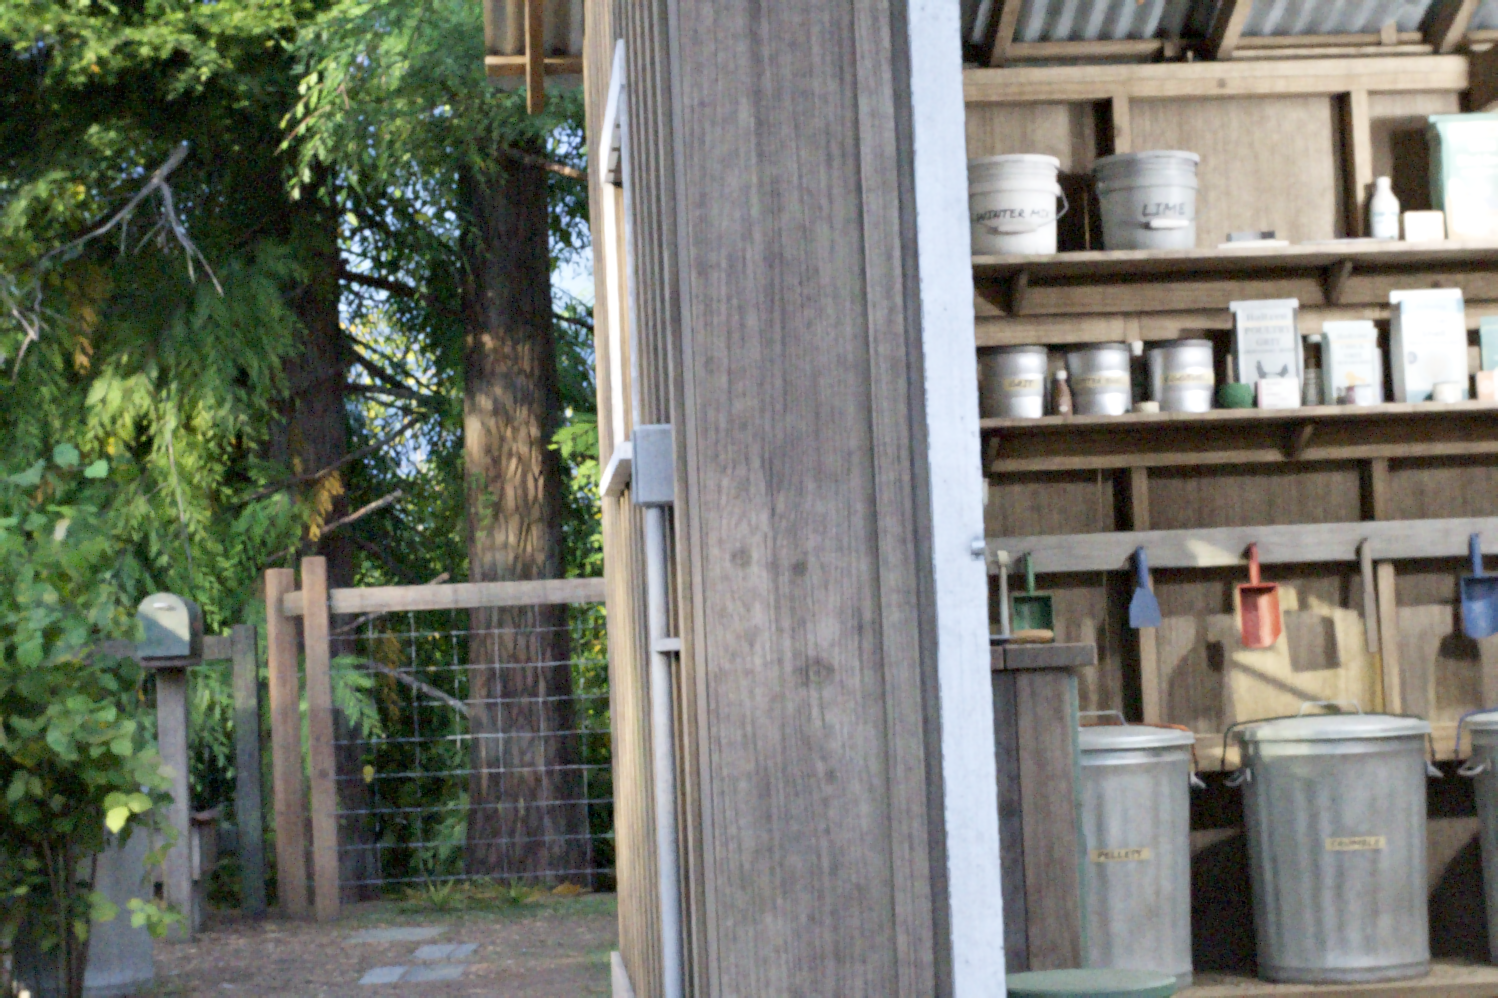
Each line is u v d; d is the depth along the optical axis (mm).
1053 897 4873
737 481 3646
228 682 12033
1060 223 7351
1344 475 7371
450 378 13500
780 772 3630
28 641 7781
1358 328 7169
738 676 3632
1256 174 7397
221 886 12097
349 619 12499
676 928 4015
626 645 6010
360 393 13737
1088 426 7071
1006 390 7013
